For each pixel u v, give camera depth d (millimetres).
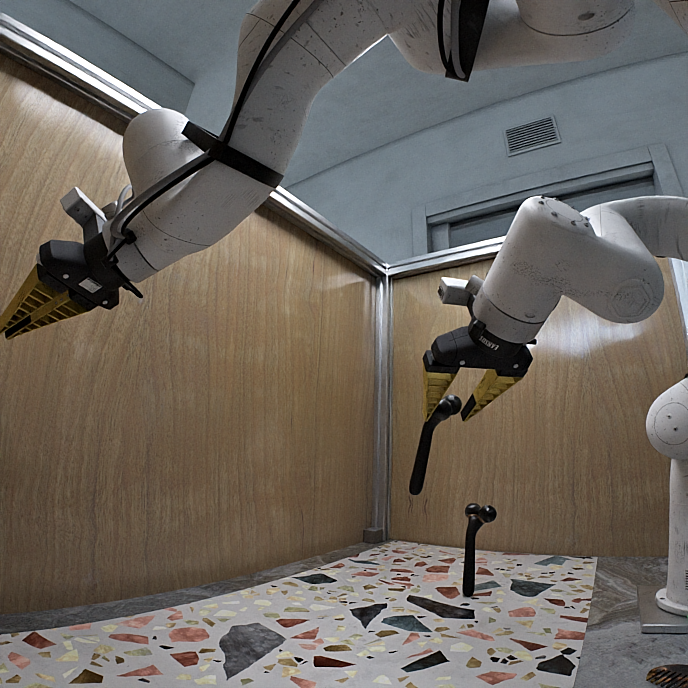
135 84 1367
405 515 1056
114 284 391
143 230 365
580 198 1497
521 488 904
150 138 296
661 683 270
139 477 563
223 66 1543
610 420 824
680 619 375
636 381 808
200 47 1431
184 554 601
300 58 248
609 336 864
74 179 518
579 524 806
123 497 535
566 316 935
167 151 294
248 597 576
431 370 451
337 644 435
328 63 259
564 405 893
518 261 343
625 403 812
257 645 418
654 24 1124
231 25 1338
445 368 451
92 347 530
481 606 551
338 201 2162
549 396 918
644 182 1331
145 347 604
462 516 969
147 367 603
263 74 246
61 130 498
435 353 440
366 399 1120
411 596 610
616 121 1354
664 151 1212
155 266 394
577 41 215
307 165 2258
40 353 465
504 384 498
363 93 1717
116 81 538
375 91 1702
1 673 241
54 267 341
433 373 470
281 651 408
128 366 576
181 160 294
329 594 616
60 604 420
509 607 537
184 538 608
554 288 343
